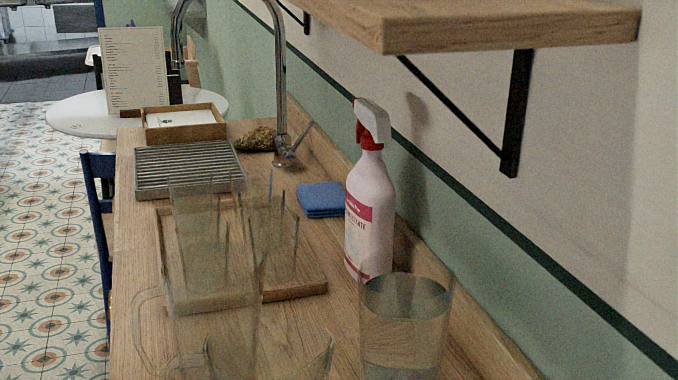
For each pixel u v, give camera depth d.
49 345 2.270
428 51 0.468
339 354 0.831
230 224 1.150
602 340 0.598
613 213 0.565
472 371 0.805
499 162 0.741
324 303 0.938
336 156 1.314
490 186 0.766
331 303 0.938
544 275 0.677
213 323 0.889
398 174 1.048
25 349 2.248
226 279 0.979
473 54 0.773
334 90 1.349
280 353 0.831
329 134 1.421
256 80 2.257
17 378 2.111
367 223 0.930
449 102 0.656
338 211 1.199
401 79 0.995
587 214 0.599
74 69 6.091
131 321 0.890
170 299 0.927
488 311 0.803
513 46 0.486
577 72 0.592
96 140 4.260
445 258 0.908
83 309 2.476
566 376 0.658
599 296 0.595
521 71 0.663
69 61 6.399
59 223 3.141
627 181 0.545
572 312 0.637
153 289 0.965
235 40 2.642
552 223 0.654
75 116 2.248
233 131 1.655
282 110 1.389
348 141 1.292
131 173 1.383
